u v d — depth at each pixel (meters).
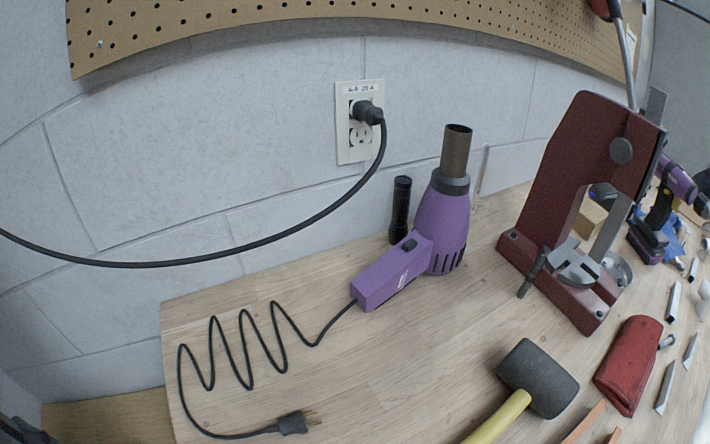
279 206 0.394
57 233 0.232
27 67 0.112
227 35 0.239
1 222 0.159
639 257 0.432
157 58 0.214
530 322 0.349
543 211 0.389
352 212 0.462
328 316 0.373
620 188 0.252
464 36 0.362
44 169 0.188
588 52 0.481
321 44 0.292
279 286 0.411
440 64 0.376
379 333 0.352
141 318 0.372
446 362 0.315
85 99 0.187
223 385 0.283
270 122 0.322
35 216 0.200
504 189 0.633
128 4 0.146
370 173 0.296
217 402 0.264
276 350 0.329
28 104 0.136
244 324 0.356
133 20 0.159
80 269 0.274
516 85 0.470
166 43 0.210
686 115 0.768
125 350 0.384
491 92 0.452
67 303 0.279
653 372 0.229
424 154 0.463
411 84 0.377
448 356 0.322
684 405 0.151
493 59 0.411
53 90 0.154
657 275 0.383
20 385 0.240
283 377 0.300
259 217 0.388
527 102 0.512
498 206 0.576
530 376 0.241
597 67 0.536
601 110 0.250
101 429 0.327
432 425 0.253
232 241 0.387
